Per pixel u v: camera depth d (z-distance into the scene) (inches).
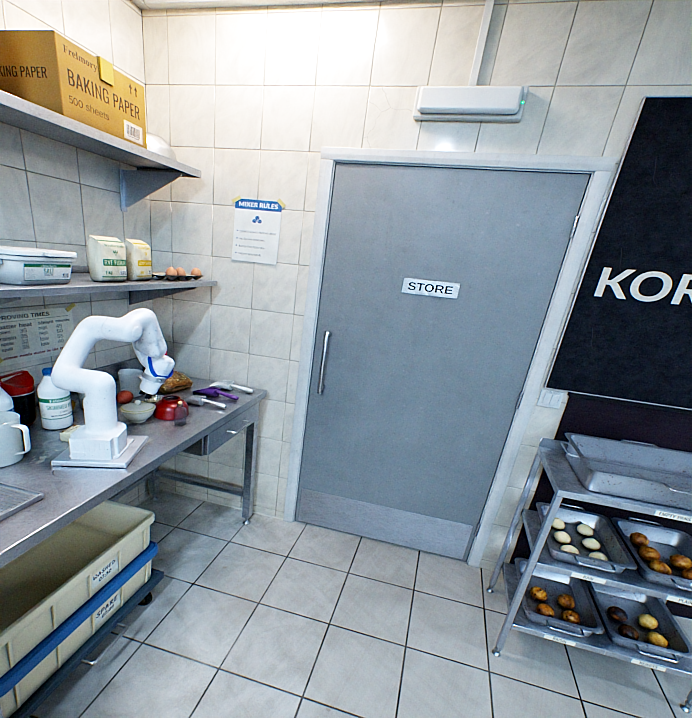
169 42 63.60
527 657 61.62
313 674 55.99
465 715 52.80
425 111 55.94
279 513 88.18
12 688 42.73
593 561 53.69
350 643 61.03
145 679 53.40
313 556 78.21
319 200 64.87
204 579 70.21
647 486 48.81
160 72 65.34
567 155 54.96
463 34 54.12
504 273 62.03
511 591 65.01
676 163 52.11
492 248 61.35
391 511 80.80
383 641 61.88
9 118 46.31
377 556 79.87
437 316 66.60
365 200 63.72
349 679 55.80
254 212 68.56
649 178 53.25
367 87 58.74
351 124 60.76
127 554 55.98
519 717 53.24
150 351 52.45
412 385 71.43
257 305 73.93
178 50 63.63
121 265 53.16
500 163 57.16
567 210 57.39
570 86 53.07
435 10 54.08
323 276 69.26
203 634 60.22
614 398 62.76
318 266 68.39
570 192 56.64
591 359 61.90
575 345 61.85
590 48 51.39
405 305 67.35
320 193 64.49
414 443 74.87
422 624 65.47
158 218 73.42
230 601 66.31
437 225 62.26
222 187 68.68
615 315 59.21
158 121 67.88
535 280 61.25
